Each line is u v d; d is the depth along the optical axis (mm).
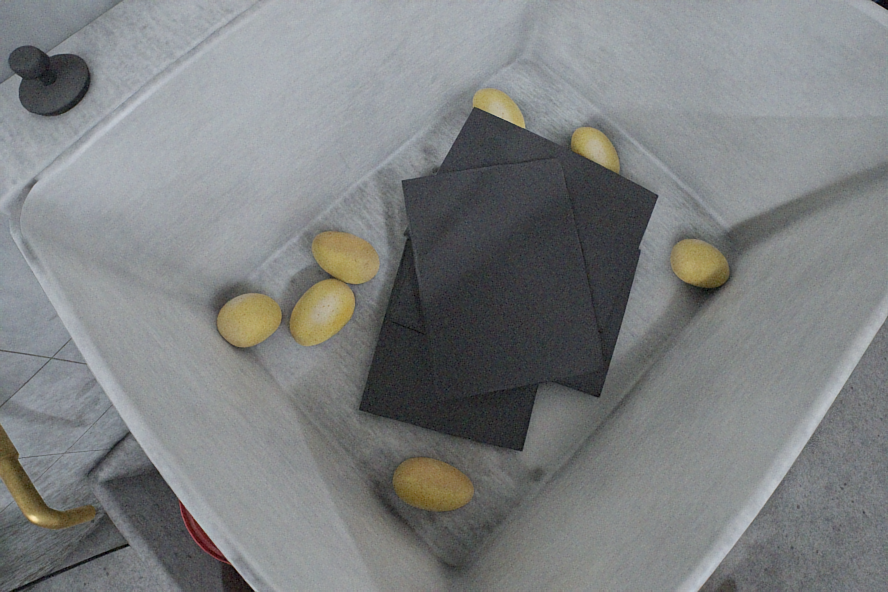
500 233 463
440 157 536
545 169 472
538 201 467
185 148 305
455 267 459
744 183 457
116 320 253
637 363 480
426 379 462
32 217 237
